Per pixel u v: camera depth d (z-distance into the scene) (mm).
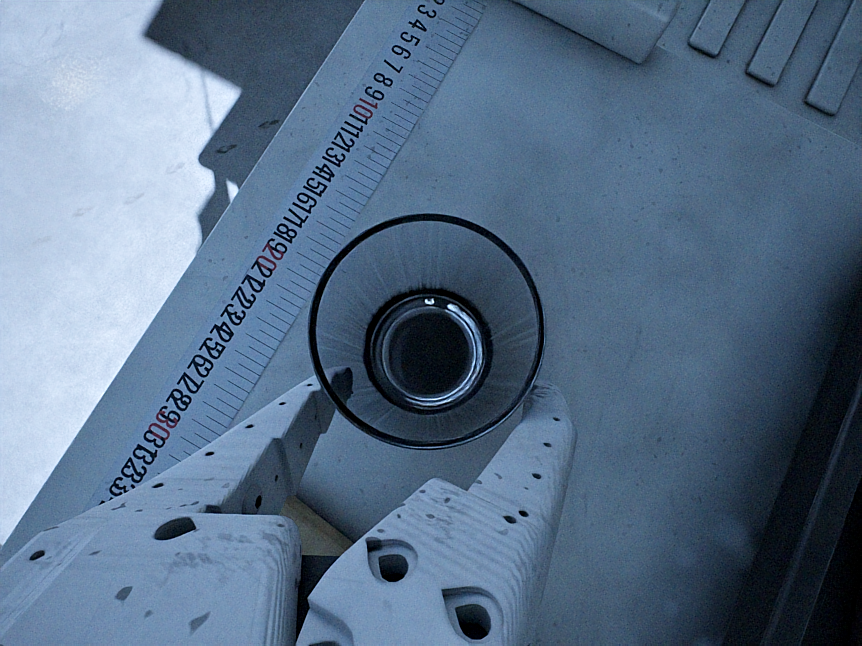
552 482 69
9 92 1178
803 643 181
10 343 1086
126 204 1140
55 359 1082
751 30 273
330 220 206
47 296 1103
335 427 193
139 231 1130
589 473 192
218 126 1174
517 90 217
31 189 1142
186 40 1207
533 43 220
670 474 192
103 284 1110
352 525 187
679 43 271
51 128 1166
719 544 188
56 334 1091
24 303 1100
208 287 201
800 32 269
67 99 1178
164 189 1147
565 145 213
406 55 218
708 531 189
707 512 190
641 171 212
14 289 1105
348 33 220
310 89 215
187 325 198
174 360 196
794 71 269
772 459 194
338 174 209
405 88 215
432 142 212
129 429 191
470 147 212
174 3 1223
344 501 189
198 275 201
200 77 1193
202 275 201
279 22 1219
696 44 267
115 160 1156
